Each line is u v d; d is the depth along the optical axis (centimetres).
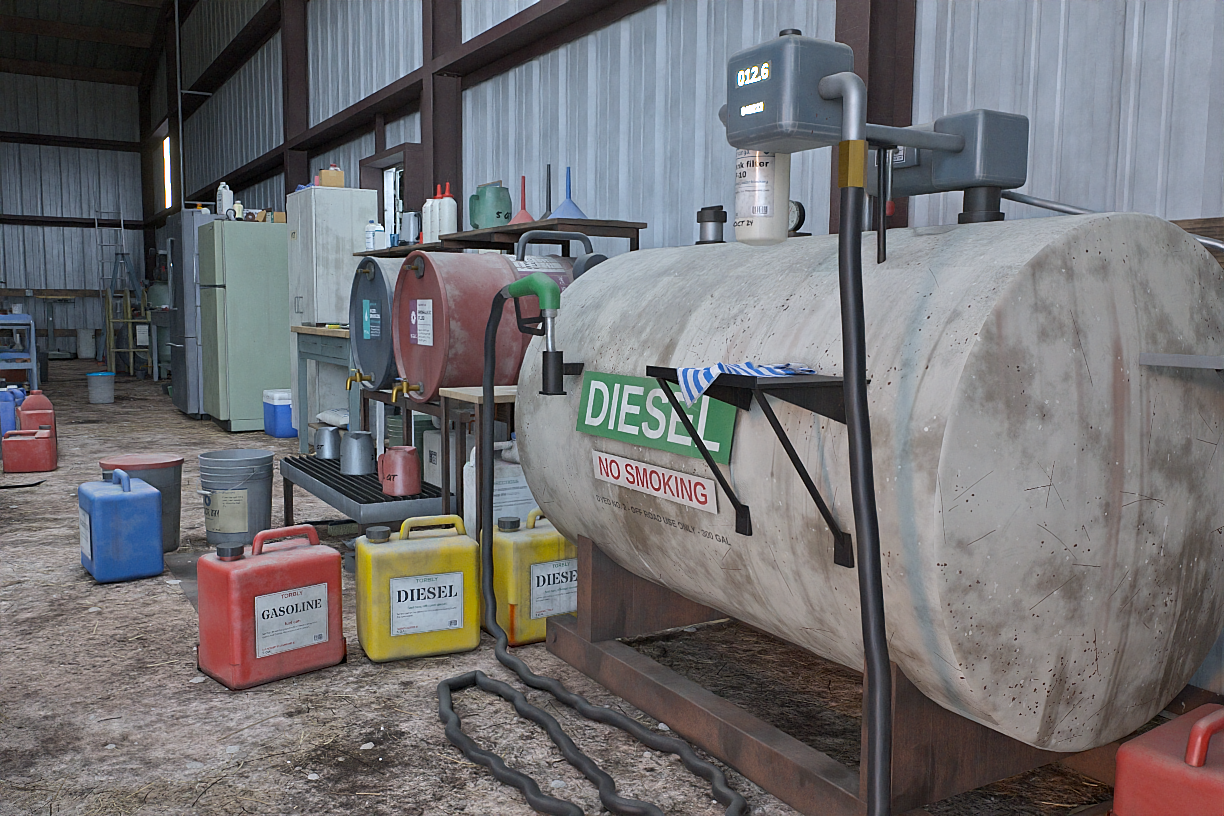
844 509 175.7
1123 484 173.5
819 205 363.8
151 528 375.8
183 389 891.0
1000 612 166.0
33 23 1621.9
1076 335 167.8
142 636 312.4
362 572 292.7
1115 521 173.6
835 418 173.1
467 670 286.1
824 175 360.9
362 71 805.7
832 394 172.2
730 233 408.7
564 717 254.1
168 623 325.3
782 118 149.6
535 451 279.1
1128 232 176.0
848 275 147.5
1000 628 166.7
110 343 1395.3
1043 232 172.5
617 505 246.9
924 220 326.0
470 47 571.1
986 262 172.0
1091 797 214.9
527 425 281.1
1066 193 279.7
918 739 187.2
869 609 146.7
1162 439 178.1
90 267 1850.0
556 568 309.4
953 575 161.5
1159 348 177.1
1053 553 167.7
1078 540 170.0
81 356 1790.2
